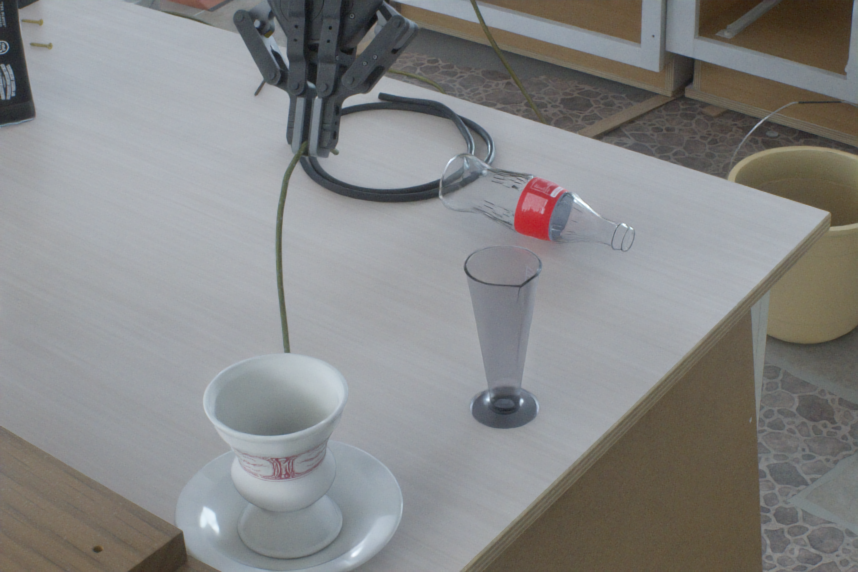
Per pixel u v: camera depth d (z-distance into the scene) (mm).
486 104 3706
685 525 1484
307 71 1125
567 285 1424
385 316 1394
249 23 1137
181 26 1893
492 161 1598
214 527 1162
